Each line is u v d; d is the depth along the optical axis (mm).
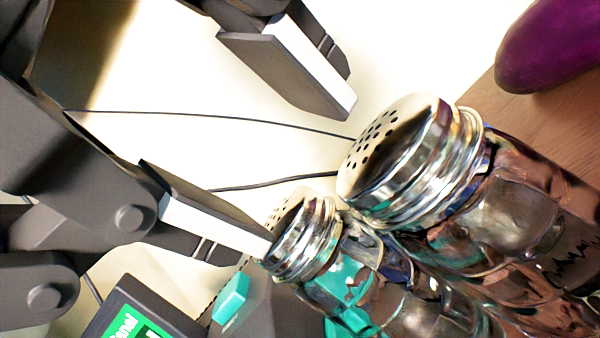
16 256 59
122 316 241
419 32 343
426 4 335
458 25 333
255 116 412
